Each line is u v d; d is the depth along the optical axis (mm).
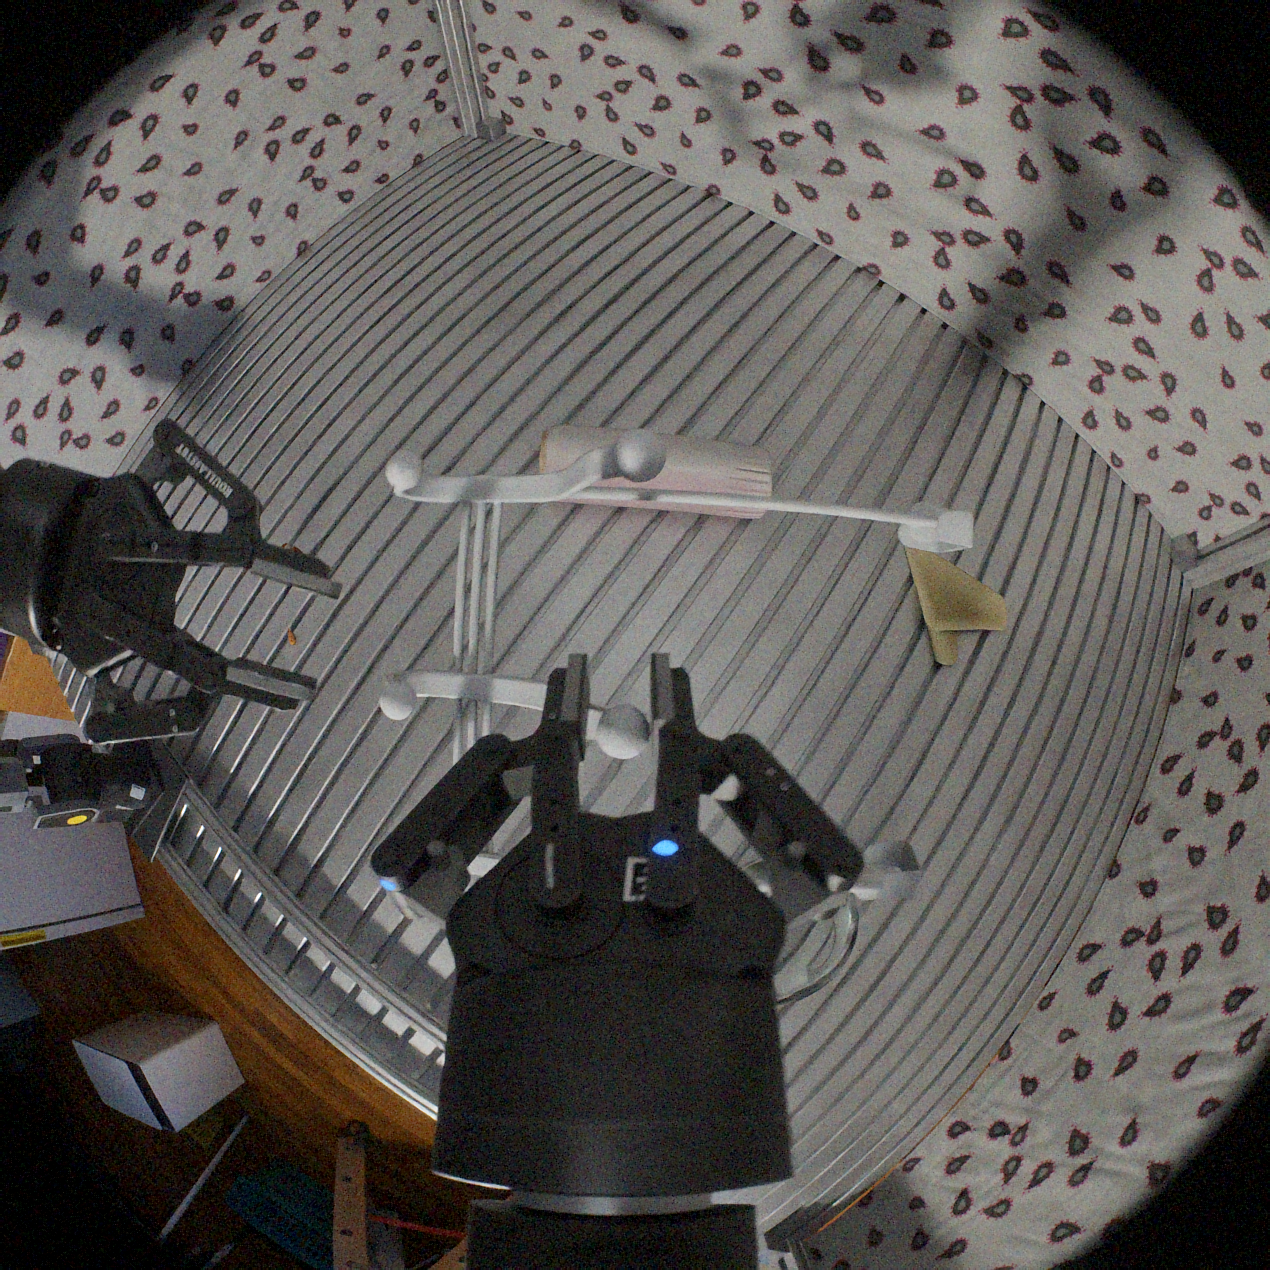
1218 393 333
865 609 538
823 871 134
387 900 486
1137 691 522
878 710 526
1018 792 503
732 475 492
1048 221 364
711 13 338
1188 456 442
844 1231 365
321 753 511
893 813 503
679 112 528
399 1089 427
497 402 579
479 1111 72
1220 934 248
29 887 752
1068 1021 382
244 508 178
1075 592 556
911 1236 285
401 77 491
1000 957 478
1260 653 357
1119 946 387
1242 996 169
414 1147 1133
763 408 578
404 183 673
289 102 389
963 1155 348
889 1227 323
